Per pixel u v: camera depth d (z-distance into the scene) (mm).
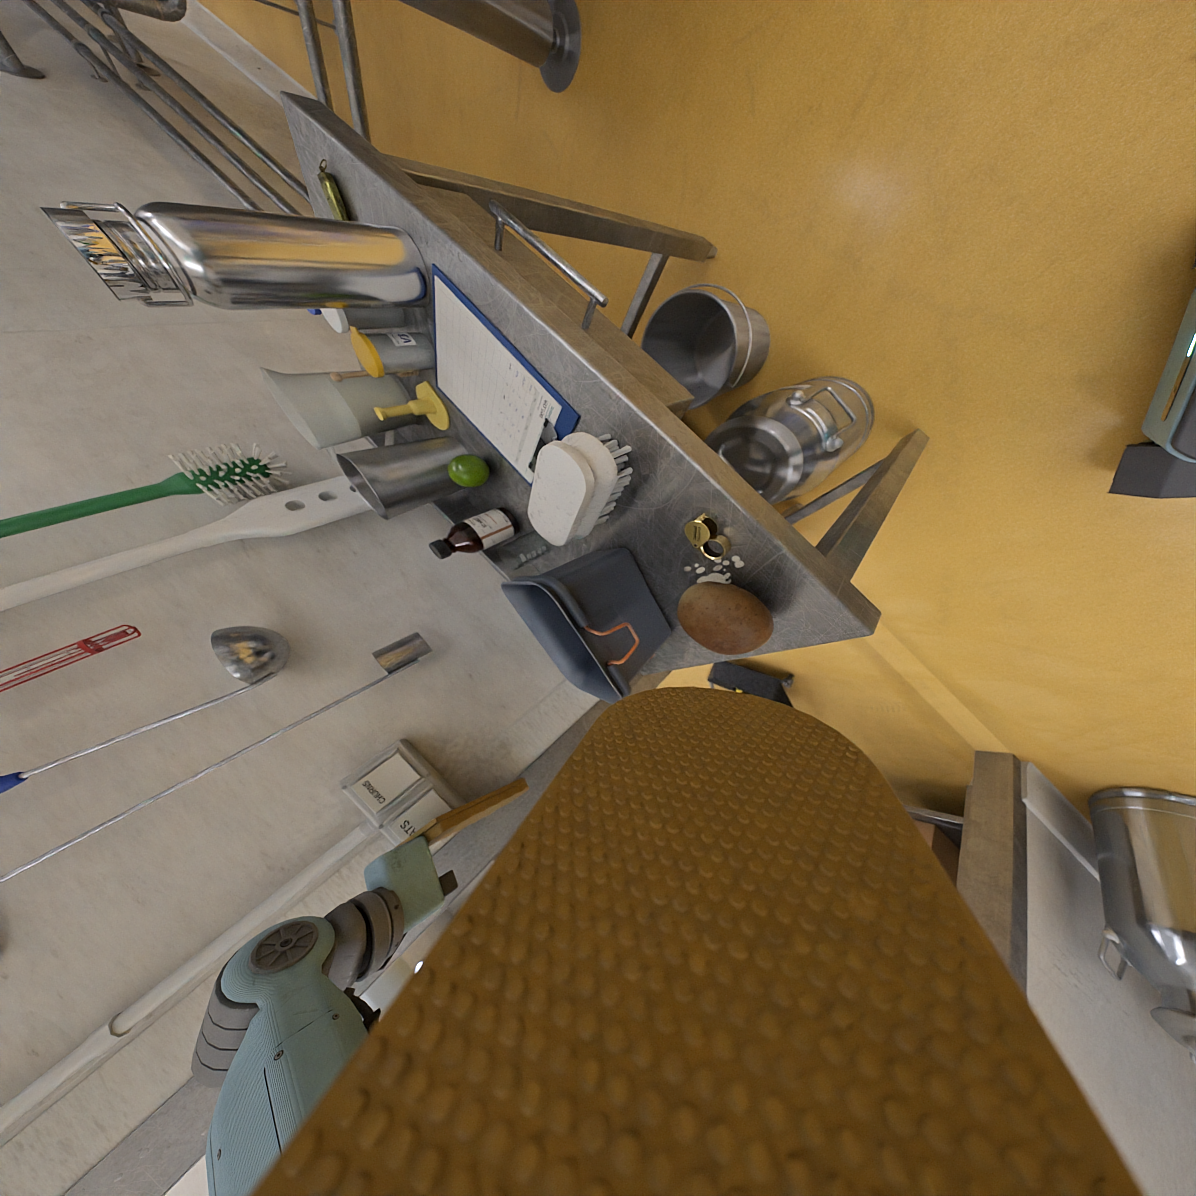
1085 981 813
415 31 884
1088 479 652
